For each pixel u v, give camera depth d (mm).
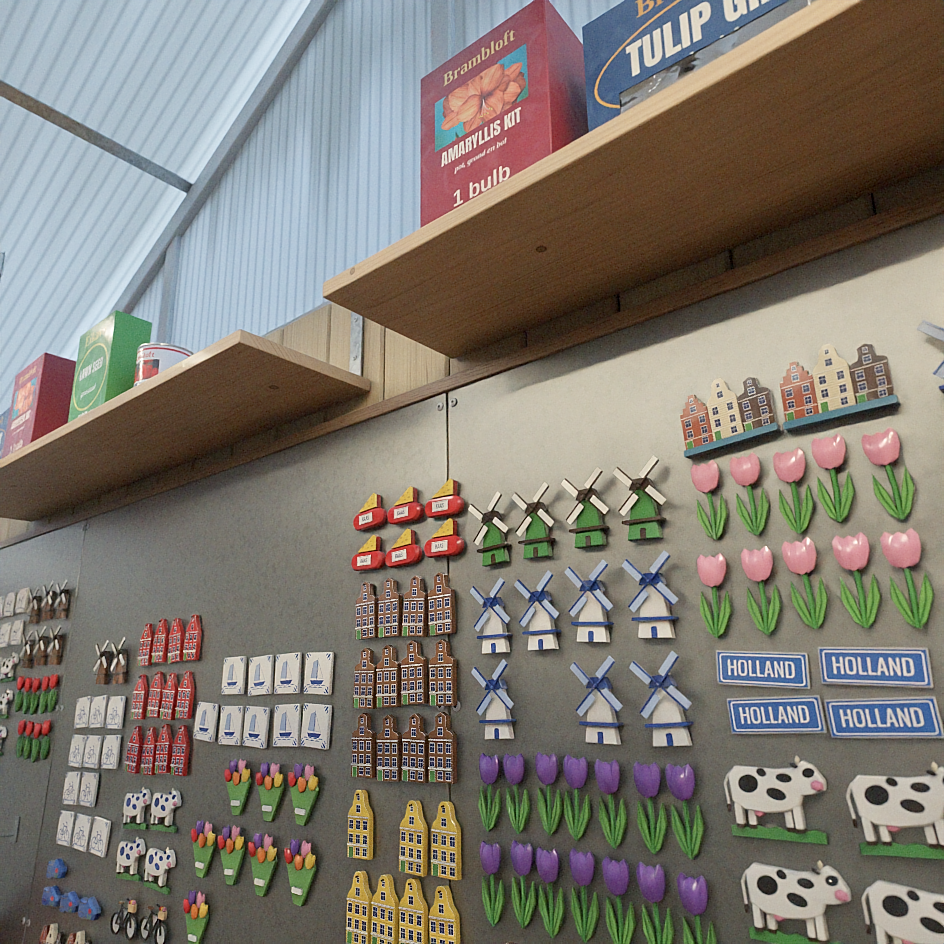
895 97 513
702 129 536
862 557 539
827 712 538
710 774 587
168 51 1374
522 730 709
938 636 508
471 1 1097
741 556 597
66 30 1296
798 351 610
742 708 577
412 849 756
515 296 756
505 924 680
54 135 1416
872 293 582
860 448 564
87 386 1219
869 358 565
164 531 1257
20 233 1535
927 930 474
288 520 1031
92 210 1550
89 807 1224
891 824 497
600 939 619
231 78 1447
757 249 670
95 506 1500
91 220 1565
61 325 1733
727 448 632
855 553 541
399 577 863
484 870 695
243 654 1035
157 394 989
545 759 675
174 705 1111
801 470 580
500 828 703
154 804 1084
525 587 723
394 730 809
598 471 696
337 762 867
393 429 924
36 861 1307
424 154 719
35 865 1305
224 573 1109
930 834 485
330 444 1003
